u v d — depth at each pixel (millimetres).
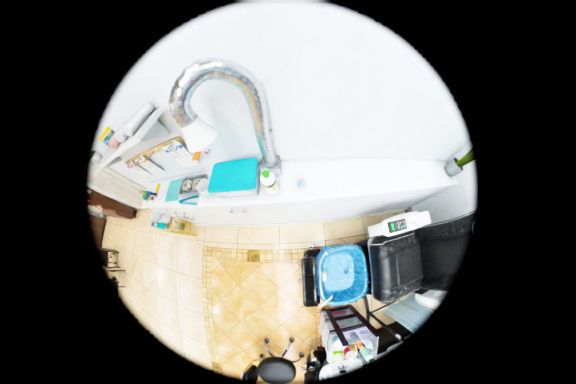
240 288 1167
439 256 446
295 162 732
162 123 393
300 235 1383
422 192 685
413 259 618
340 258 1045
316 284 802
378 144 596
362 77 288
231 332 904
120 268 1208
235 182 580
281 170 717
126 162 530
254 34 186
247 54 239
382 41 156
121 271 1180
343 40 190
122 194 1212
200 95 335
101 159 326
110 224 1727
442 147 504
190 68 168
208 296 1120
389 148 616
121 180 1222
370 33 147
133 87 197
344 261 1027
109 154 283
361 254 903
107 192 928
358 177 651
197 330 880
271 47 226
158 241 1467
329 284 952
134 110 278
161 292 1098
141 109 247
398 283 571
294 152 686
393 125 456
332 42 202
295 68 289
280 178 695
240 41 199
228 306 1067
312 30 176
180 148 527
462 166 422
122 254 1354
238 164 626
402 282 562
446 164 573
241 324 960
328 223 1405
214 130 359
